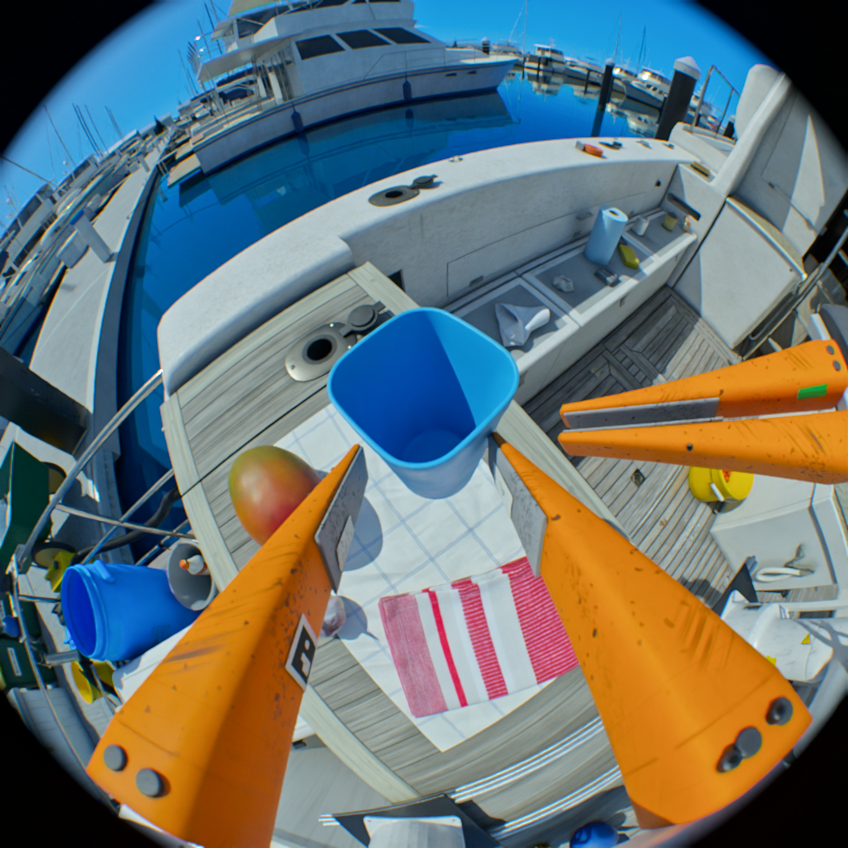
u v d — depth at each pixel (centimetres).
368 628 31.6
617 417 10.9
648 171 89.9
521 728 24.9
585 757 21.2
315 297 52.0
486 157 68.7
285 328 49.7
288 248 53.4
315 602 5.9
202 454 41.3
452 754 23.8
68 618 42.8
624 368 136.5
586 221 99.6
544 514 6.8
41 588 88.3
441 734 25.3
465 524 36.2
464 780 21.6
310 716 26.4
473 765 22.8
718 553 96.4
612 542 5.2
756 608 19.7
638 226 107.7
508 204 70.9
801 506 49.5
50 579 71.5
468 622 30.6
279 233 56.4
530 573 31.8
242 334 50.4
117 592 57.9
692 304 152.6
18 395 74.0
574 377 135.6
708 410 8.4
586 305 91.8
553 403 131.0
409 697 26.0
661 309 152.5
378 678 29.0
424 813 17.4
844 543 27.6
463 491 37.7
